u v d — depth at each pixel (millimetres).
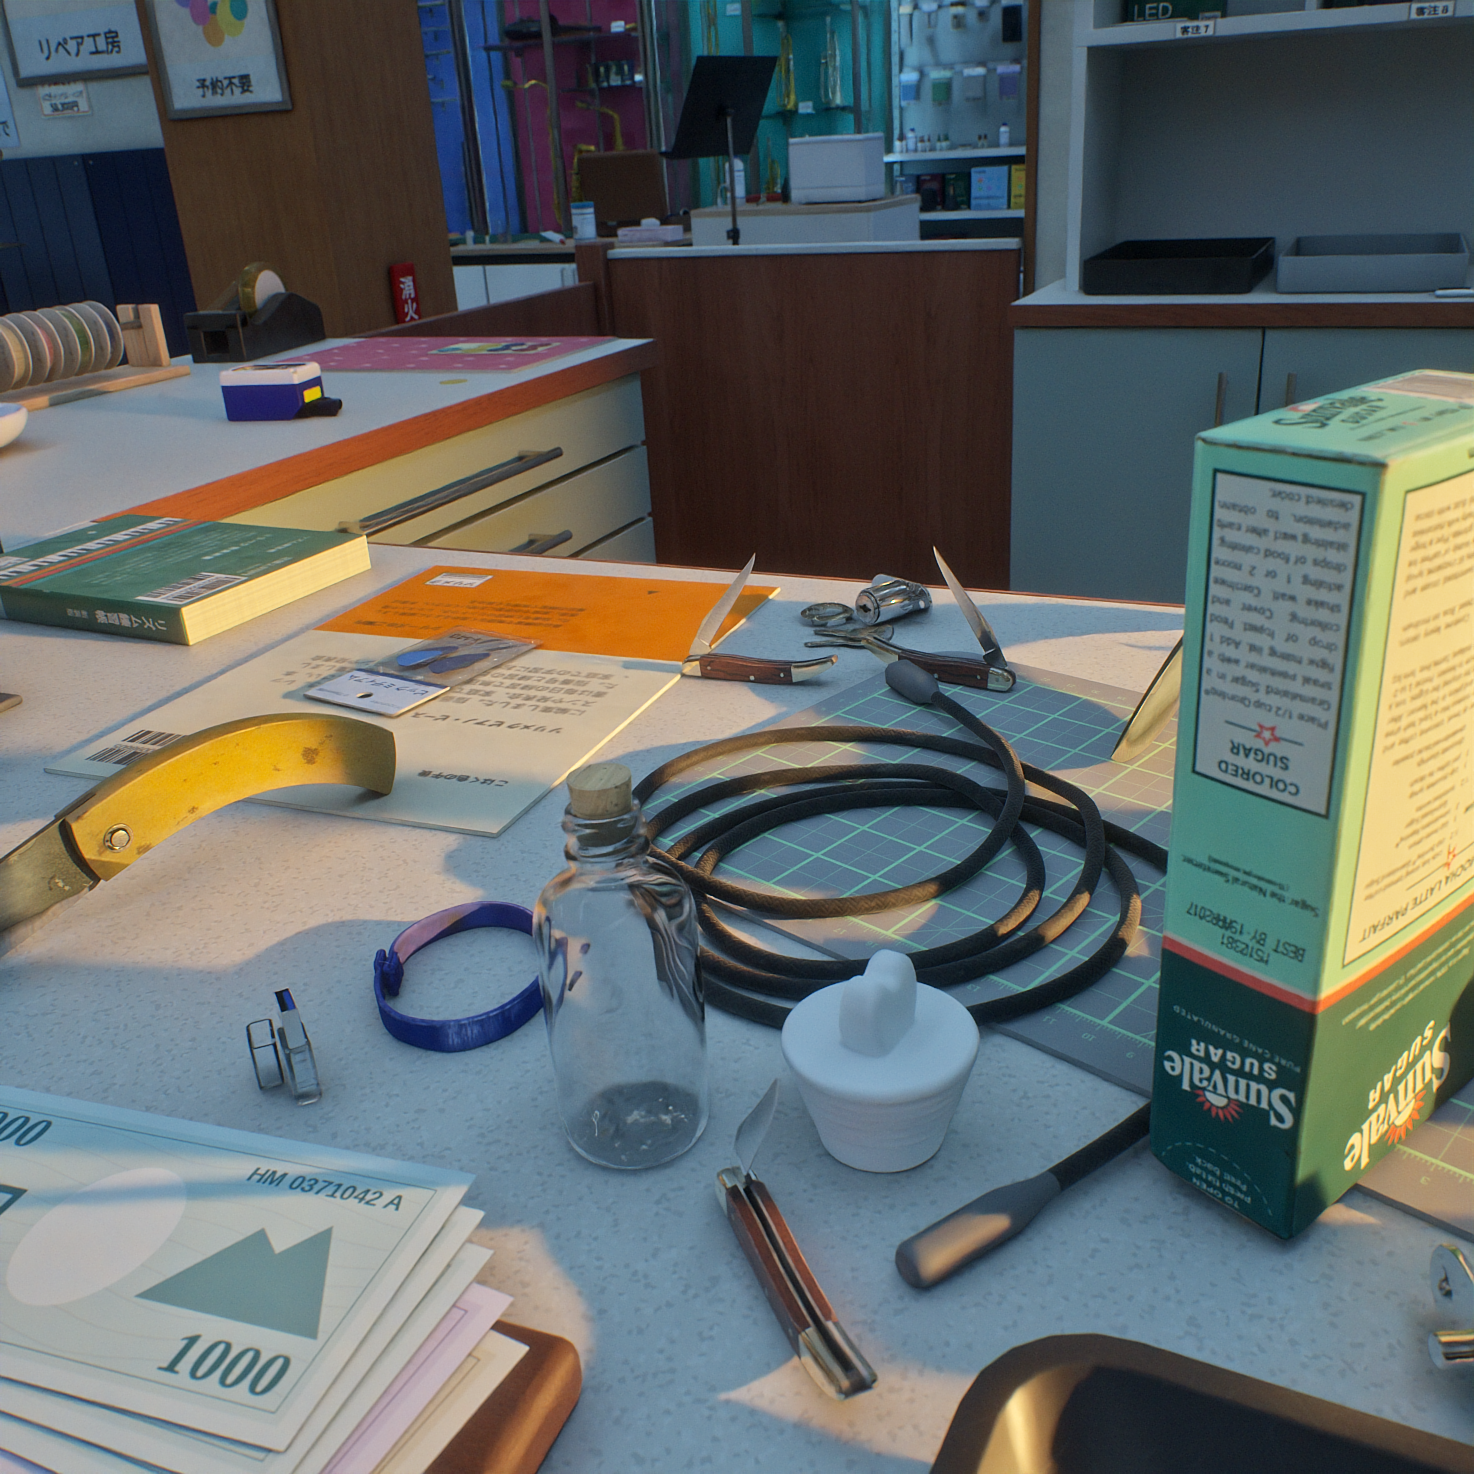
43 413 1503
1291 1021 286
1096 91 2088
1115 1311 296
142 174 3894
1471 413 266
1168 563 2079
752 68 4727
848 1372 269
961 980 406
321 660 704
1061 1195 329
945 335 2506
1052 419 2068
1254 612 264
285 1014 365
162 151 3834
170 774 477
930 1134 334
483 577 822
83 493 1115
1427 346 1824
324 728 521
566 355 1660
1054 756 547
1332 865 268
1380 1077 314
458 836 520
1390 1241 310
